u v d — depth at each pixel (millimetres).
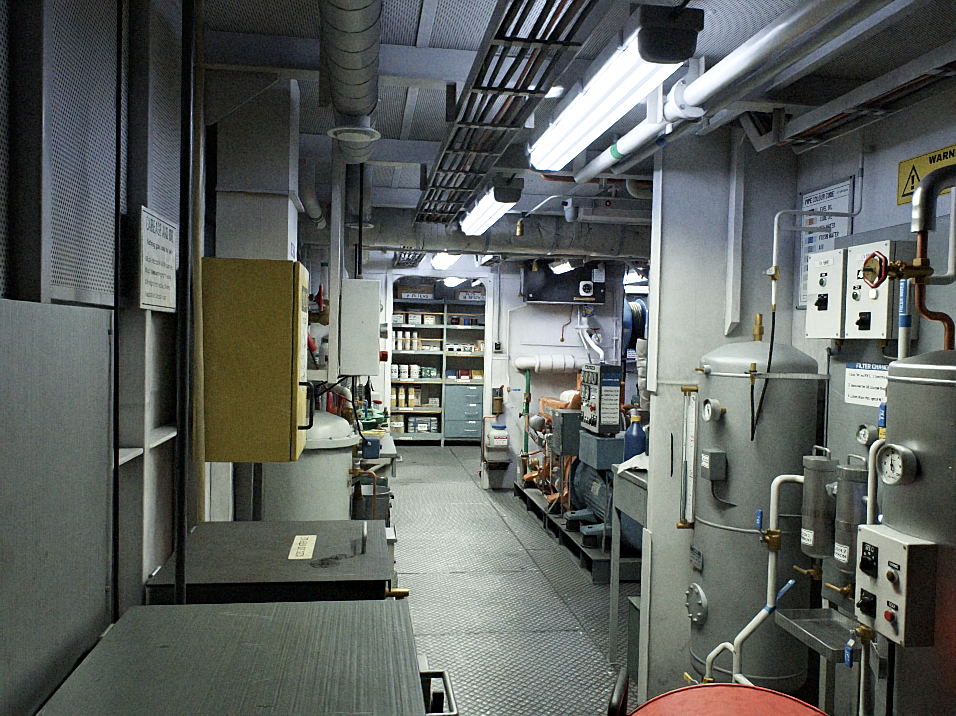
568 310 7482
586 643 3682
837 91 2480
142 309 1668
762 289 3024
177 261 2098
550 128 2563
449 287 10573
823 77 2470
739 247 2952
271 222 2417
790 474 2601
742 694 1515
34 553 1110
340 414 3550
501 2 1543
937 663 1629
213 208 2573
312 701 1086
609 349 7552
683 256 2974
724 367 2660
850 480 2211
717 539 2680
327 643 1292
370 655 1247
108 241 1535
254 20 2128
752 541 2611
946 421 1616
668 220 2962
